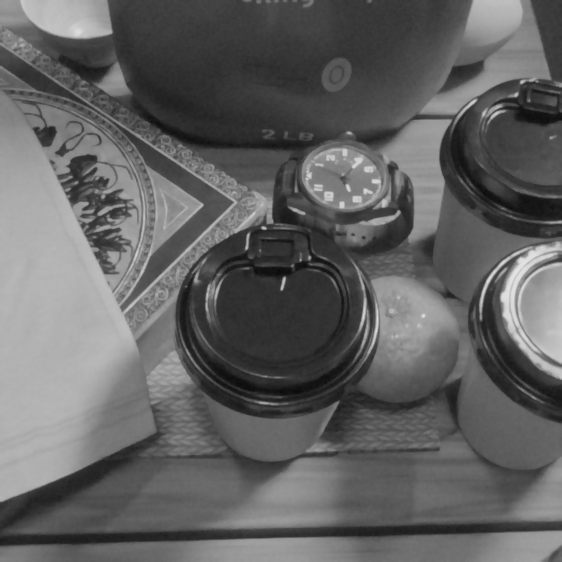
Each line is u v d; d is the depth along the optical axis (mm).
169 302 407
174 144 454
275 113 480
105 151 449
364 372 343
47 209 427
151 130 458
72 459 375
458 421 430
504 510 411
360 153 445
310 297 344
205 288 341
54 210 427
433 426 427
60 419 374
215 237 425
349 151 445
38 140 449
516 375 344
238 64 450
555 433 364
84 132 455
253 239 352
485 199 388
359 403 432
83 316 397
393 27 436
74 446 376
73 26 547
